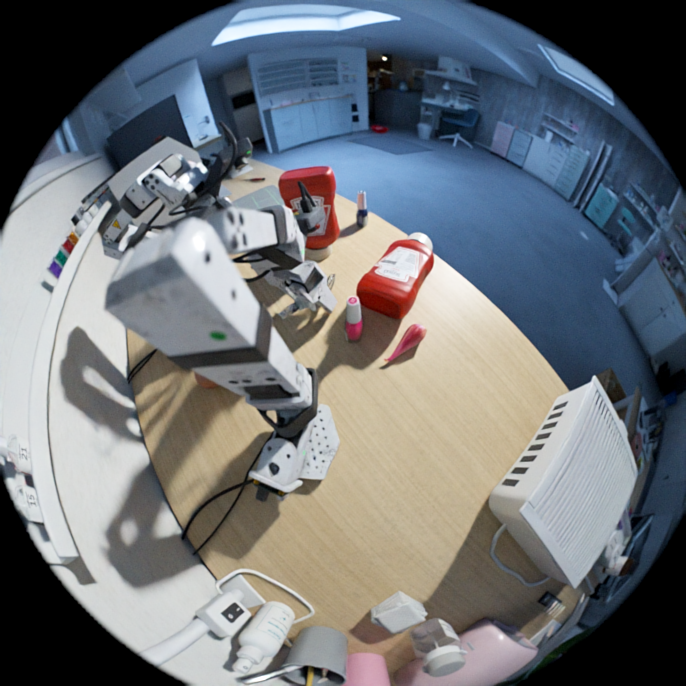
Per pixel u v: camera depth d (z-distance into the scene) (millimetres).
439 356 308
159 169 114
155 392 300
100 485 126
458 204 1726
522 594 133
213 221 68
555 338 1125
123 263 51
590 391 180
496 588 154
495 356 303
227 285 72
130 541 112
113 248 168
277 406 188
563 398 236
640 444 351
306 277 256
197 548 197
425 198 1754
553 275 1359
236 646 77
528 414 263
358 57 1506
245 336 86
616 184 1072
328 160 2265
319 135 2620
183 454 260
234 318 77
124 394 283
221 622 83
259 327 98
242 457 261
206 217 70
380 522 224
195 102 863
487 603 142
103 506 110
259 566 195
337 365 309
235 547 206
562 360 1060
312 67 1502
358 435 270
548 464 163
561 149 1557
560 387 274
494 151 2706
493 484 230
